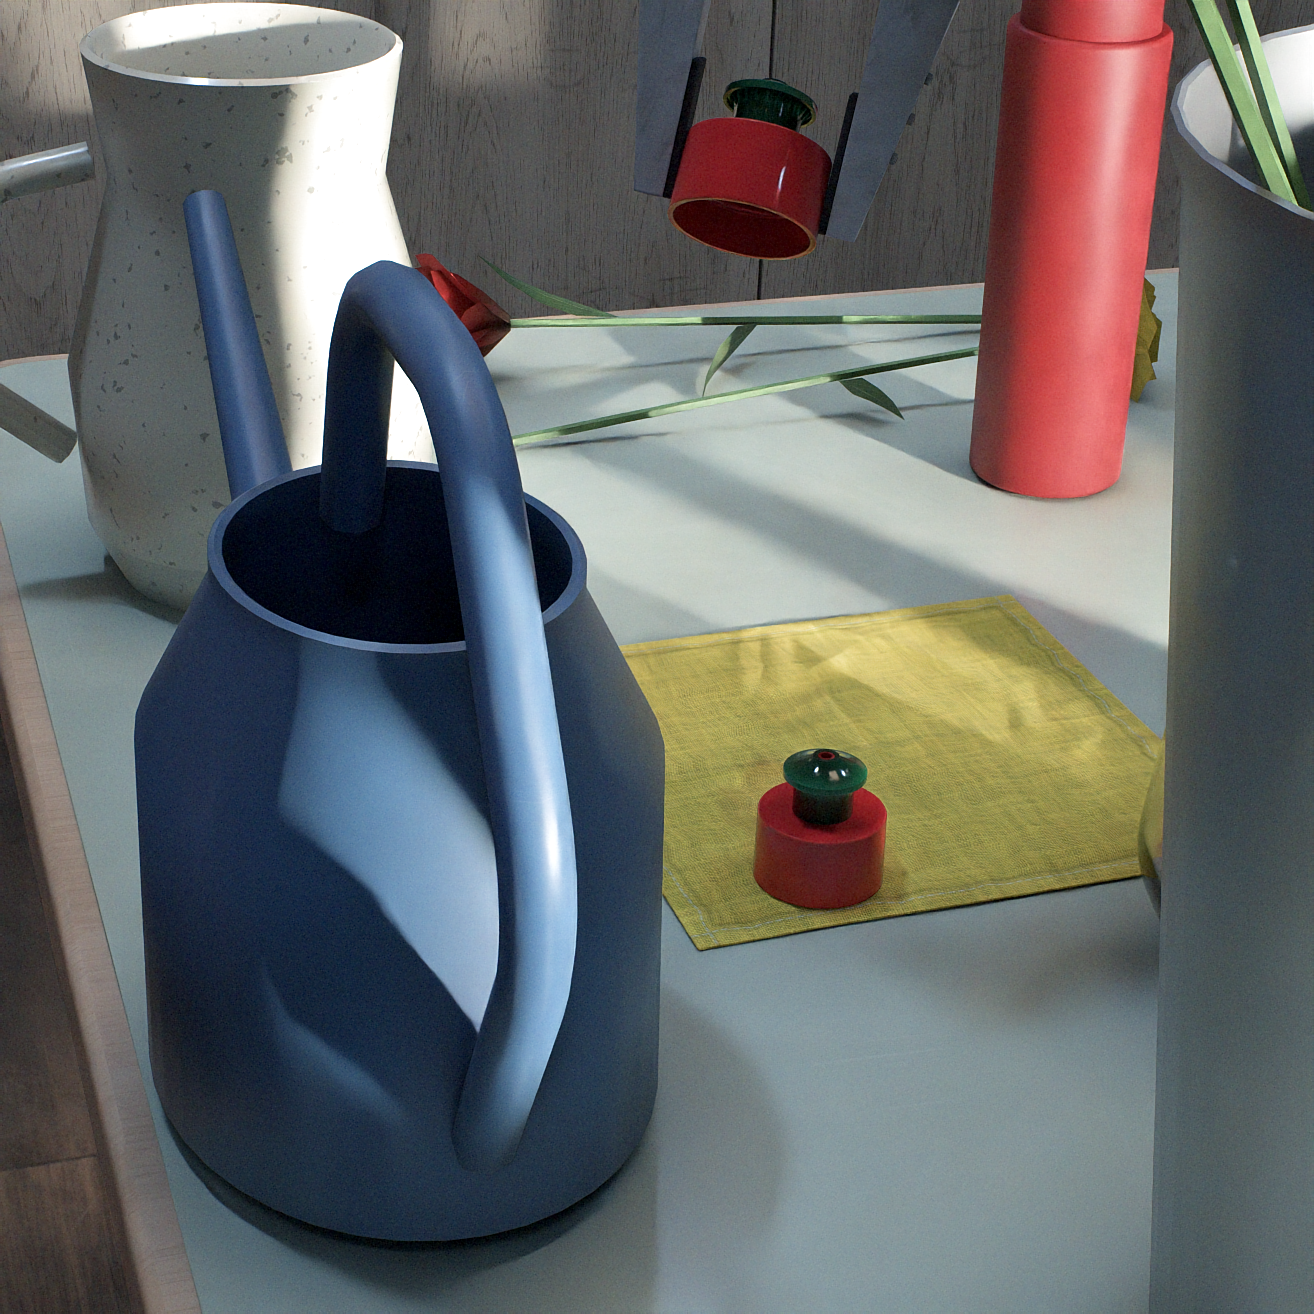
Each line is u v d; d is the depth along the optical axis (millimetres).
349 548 625
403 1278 563
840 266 2875
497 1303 557
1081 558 900
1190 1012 475
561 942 487
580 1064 560
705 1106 620
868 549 901
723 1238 578
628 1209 586
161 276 790
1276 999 444
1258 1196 466
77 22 2457
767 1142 609
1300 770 421
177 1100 588
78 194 2528
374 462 591
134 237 793
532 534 593
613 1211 585
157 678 580
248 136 768
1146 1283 570
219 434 796
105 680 799
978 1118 620
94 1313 1641
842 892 694
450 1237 562
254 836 535
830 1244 578
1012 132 894
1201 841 456
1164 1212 508
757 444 980
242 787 538
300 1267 565
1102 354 918
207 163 773
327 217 792
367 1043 541
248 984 548
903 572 886
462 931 530
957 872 714
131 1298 586
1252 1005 451
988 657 830
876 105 601
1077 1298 565
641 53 605
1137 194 896
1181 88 439
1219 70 385
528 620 484
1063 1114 622
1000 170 906
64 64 2470
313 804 529
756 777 757
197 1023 567
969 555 900
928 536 912
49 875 705
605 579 873
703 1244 576
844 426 999
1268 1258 469
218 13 838
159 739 563
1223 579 429
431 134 2667
